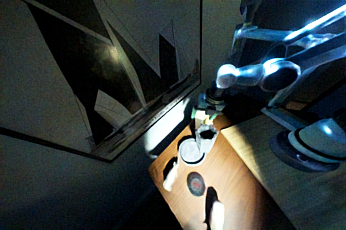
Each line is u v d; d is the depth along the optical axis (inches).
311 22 29.02
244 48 46.76
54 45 6.86
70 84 8.52
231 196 11.27
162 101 19.61
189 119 35.79
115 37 9.39
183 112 29.60
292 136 10.62
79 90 9.21
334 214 7.89
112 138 14.67
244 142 14.92
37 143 8.33
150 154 26.39
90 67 9.05
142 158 24.31
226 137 16.54
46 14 6.02
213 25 20.92
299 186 9.78
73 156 11.80
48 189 11.18
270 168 11.64
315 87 43.47
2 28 5.17
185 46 17.17
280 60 6.12
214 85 9.26
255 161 12.66
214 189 12.23
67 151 10.51
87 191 15.88
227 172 13.21
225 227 9.60
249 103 21.35
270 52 6.60
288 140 11.65
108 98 11.66
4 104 6.33
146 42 11.90
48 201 11.76
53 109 8.38
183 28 14.98
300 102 51.88
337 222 7.57
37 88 7.16
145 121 18.57
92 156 13.25
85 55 8.40
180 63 18.31
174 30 13.98
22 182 9.09
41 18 5.95
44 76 7.16
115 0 8.11
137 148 21.01
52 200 12.10
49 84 7.54
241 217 9.80
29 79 6.69
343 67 34.63
